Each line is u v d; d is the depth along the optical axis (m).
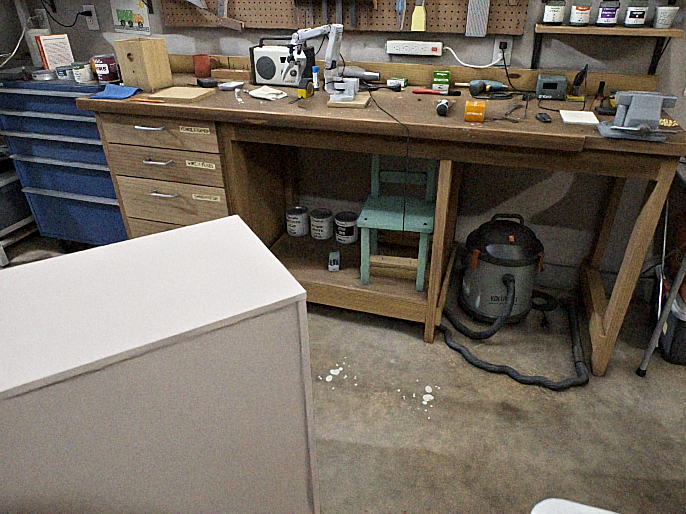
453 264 2.257
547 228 2.227
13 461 0.756
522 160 1.512
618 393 1.742
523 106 1.708
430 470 1.474
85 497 0.860
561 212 2.170
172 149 1.881
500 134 1.447
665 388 1.761
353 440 1.572
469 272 2.028
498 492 1.409
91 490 0.860
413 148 1.600
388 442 1.564
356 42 2.078
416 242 2.259
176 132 1.831
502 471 1.469
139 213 2.097
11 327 0.812
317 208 2.553
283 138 1.728
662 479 1.441
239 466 1.037
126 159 1.971
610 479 1.443
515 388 1.767
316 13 2.025
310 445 1.114
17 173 2.392
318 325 2.093
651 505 1.370
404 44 1.994
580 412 1.667
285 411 1.036
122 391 0.804
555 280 2.320
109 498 0.890
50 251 2.672
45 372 0.718
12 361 0.739
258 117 1.662
